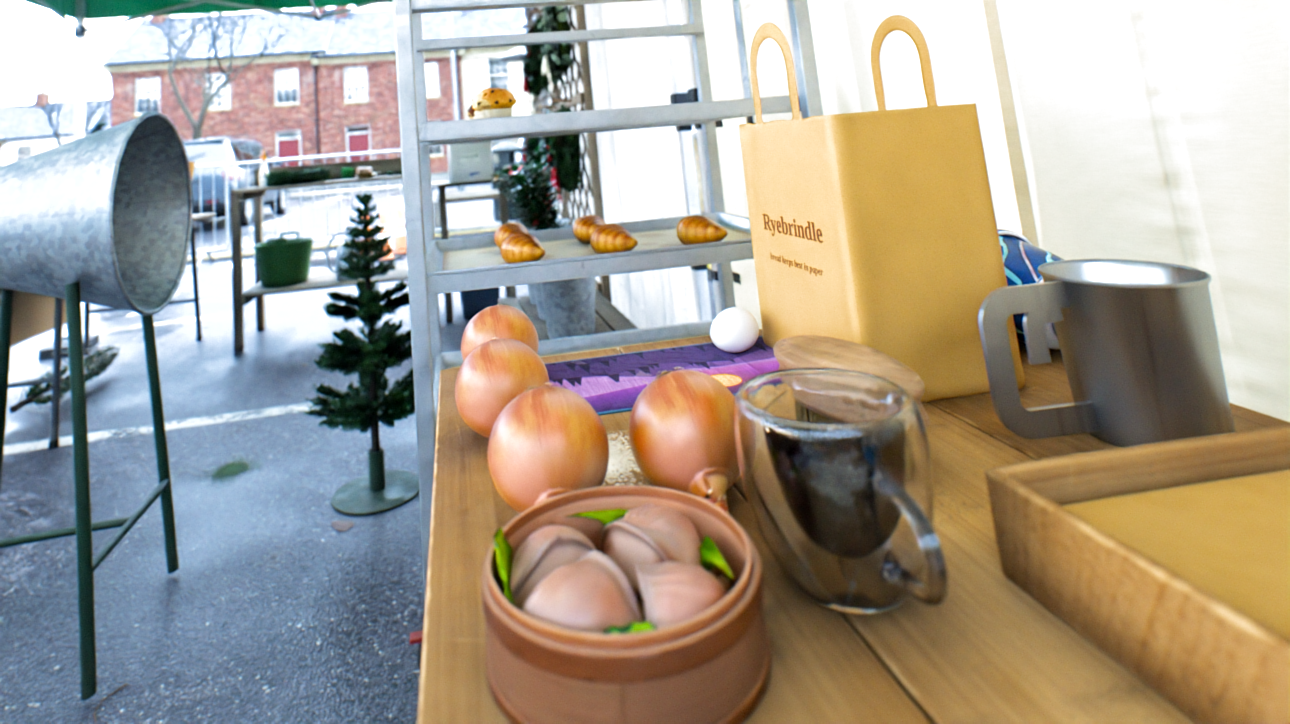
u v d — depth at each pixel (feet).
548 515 1.276
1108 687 0.967
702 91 5.204
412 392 6.823
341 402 6.602
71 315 4.920
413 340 3.239
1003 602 1.134
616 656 0.908
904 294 1.965
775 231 2.408
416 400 3.203
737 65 5.542
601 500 1.310
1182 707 0.920
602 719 0.906
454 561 1.355
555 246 4.472
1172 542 1.065
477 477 1.693
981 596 1.151
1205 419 1.540
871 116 2.031
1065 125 2.644
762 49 5.118
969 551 1.266
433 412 3.208
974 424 1.769
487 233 28.002
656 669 0.907
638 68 8.288
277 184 13.659
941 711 0.942
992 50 2.961
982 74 3.024
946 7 3.198
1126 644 0.987
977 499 1.429
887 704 0.958
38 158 5.301
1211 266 2.186
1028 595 1.147
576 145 9.733
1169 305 1.562
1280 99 1.956
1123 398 1.595
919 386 1.523
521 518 1.236
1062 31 2.631
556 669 0.927
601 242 3.824
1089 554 1.030
